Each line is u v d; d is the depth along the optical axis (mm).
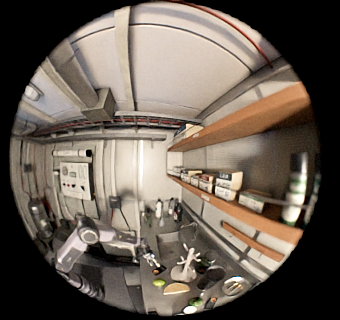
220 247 370
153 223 852
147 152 1144
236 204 268
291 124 89
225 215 444
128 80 322
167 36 129
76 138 778
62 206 765
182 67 299
